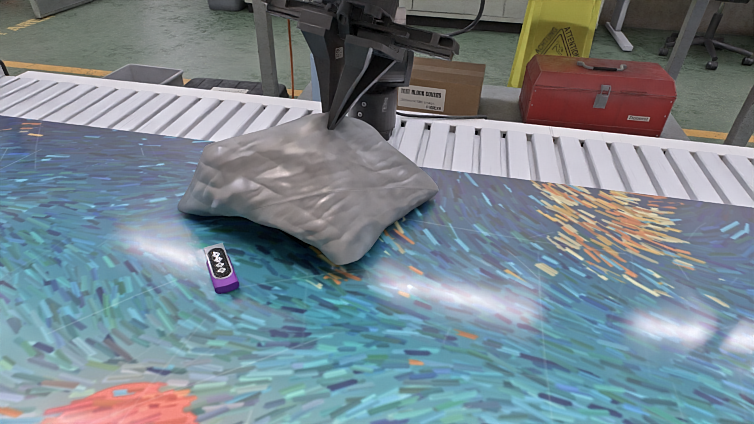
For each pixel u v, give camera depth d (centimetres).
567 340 35.1
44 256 41.0
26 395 30.6
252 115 64.5
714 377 32.9
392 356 33.6
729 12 352.2
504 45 325.3
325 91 39.7
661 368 33.4
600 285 39.8
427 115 65.2
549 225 46.2
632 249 43.6
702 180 53.7
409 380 32.1
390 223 43.7
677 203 49.8
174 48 303.7
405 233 44.7
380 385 31.8
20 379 31.5
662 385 32.3
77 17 353.8
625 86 157.1
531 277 40.4
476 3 339.2
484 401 31.0
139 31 330.3
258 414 29.9
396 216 43.7
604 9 366.3
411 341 34.7
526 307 37.6
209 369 32.4
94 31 327.8
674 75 182.2
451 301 38.0
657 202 49.8
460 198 49.5
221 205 40.5
